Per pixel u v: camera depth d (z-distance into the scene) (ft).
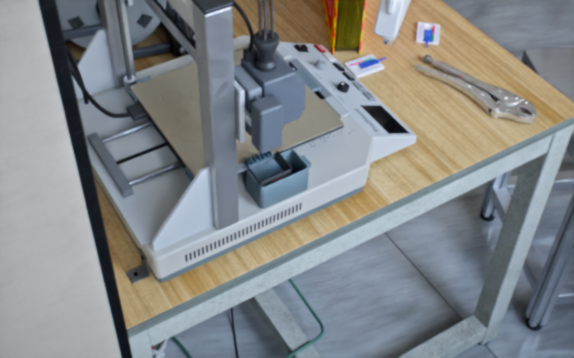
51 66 1.612
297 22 5.242
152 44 5.042
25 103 1.633
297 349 5.937
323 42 5.094
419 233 7.192
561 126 4.638
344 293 6.712
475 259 6.996
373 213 4.101
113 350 2.340
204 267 3.816
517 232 5.362
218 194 3.507
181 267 3.690
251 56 3.270
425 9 5.378
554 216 7.369
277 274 4.023
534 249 6.507
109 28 4.081
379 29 4.060
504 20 9.559
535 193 5.065
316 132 4.011
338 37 4.941
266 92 3.225
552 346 6.391
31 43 1.554
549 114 4.649
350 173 3.966
